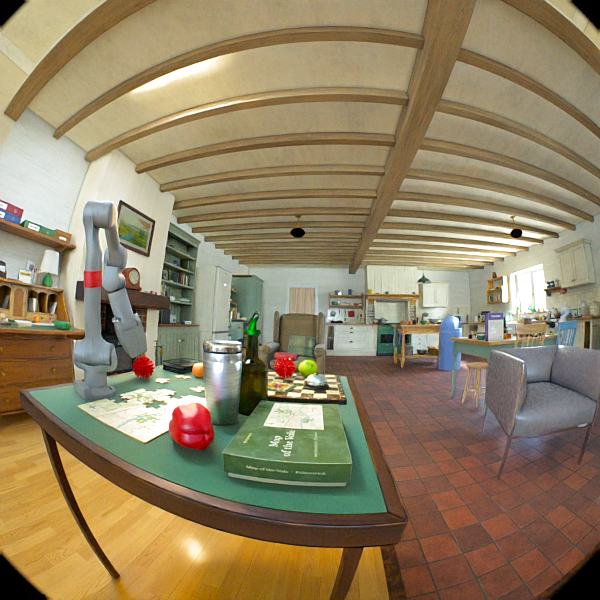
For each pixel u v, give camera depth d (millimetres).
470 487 782
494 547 314
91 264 416
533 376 1081
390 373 4036
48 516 257
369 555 508
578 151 967
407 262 6186
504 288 4673
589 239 1945
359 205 3279
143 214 2378
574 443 631
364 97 1331
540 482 531
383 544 157
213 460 292
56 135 1164
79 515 242
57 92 774
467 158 1862
